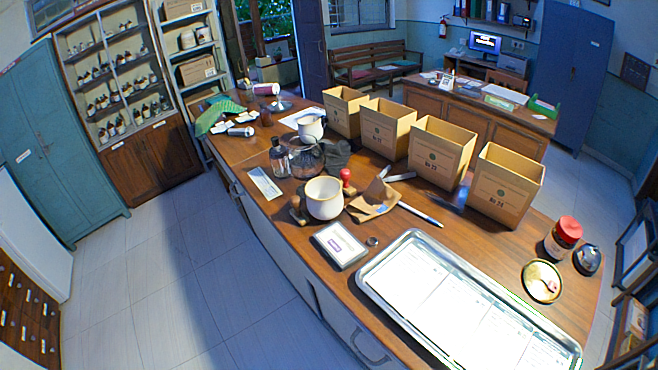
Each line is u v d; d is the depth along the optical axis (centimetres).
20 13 60.0
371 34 338.7
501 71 248.7
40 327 71.6
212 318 124.7
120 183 185.7
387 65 372.5
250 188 71.2
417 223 55.3
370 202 61.6
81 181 151.9
